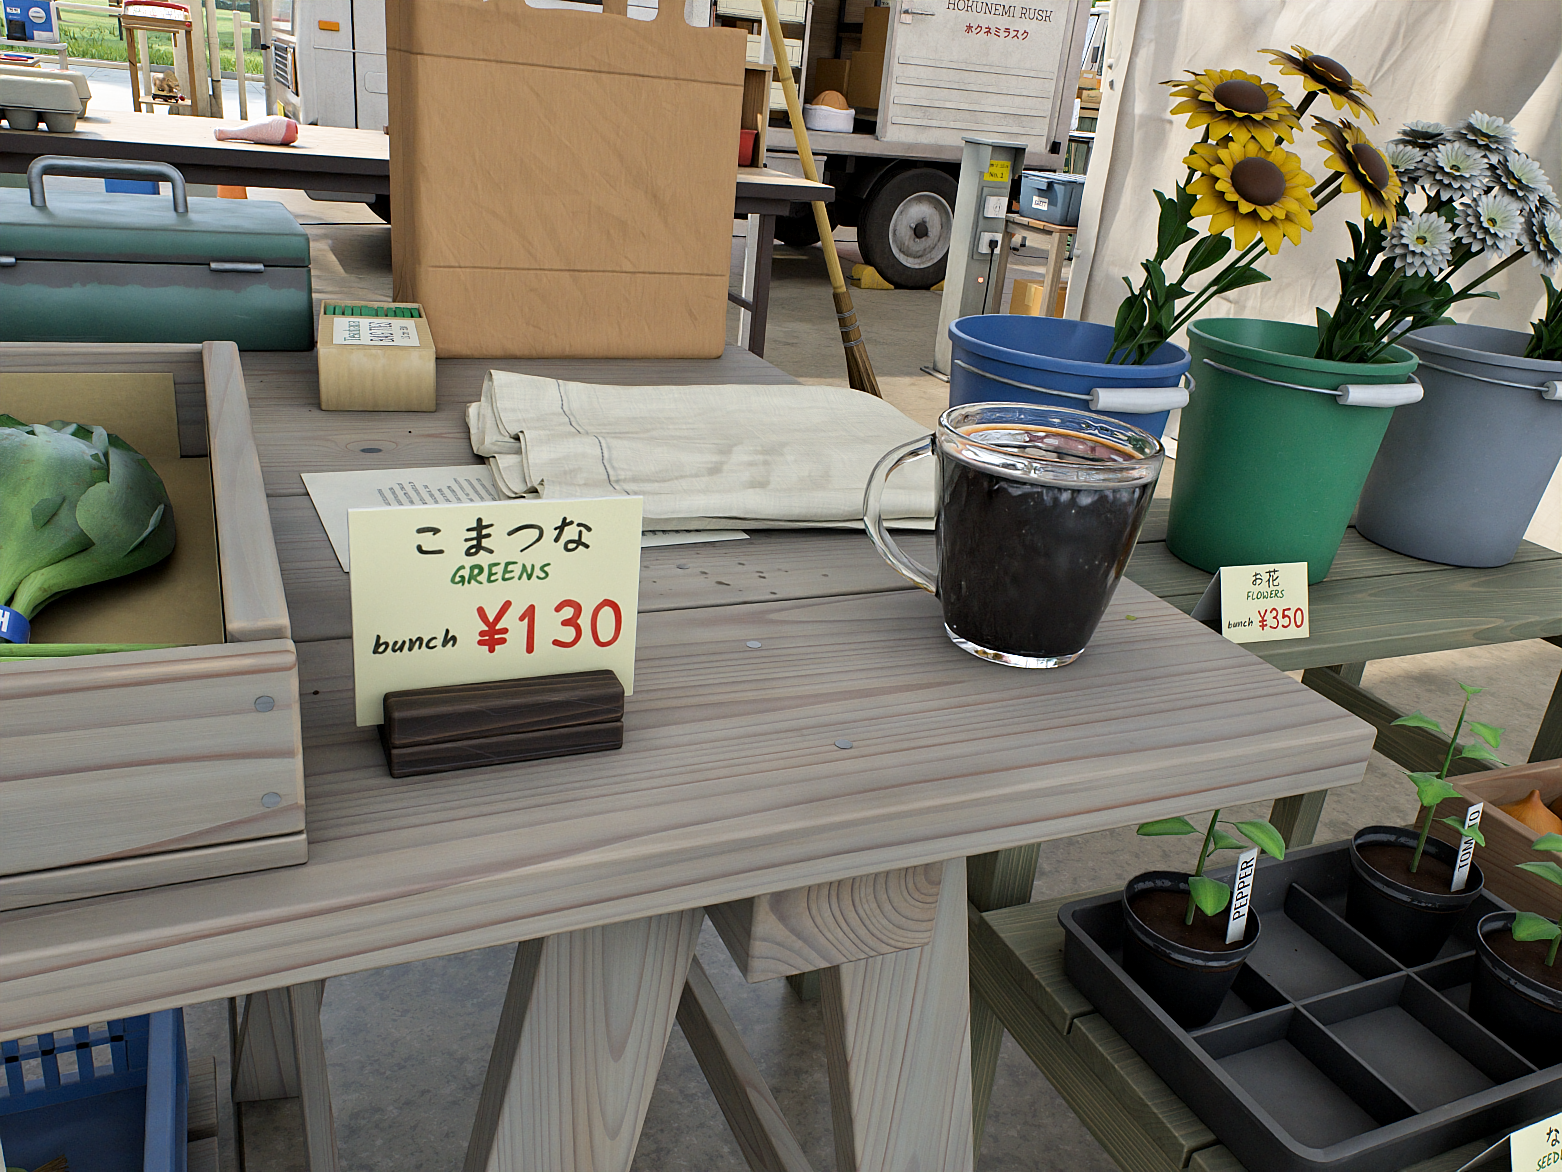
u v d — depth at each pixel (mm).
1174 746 431
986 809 394
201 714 299
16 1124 1026
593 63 810
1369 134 2999
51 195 839
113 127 2087
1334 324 1030
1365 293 1000
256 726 306
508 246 833
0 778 286
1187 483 1126
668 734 405
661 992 471
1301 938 951
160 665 292
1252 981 867
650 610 498
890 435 733
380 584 358
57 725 287
